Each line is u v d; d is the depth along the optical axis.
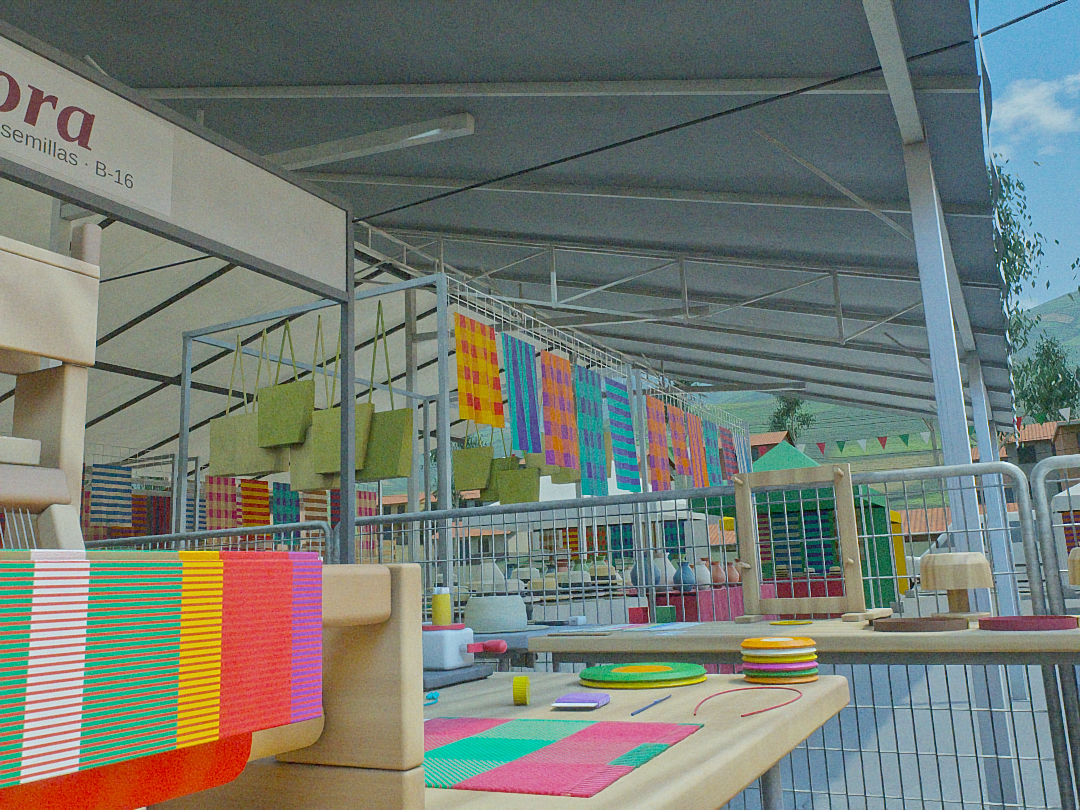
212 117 5.083
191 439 11.614
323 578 0.424
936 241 3.048
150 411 10.406
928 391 9.157
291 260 3.366
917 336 6.676
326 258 3.547
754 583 2.669
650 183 4.597
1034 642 1.829
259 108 4.747
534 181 5.001
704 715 0.943
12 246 0.601
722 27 2.868
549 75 3.554
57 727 0.297
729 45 2.989
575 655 2.338
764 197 4.354
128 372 9.101
